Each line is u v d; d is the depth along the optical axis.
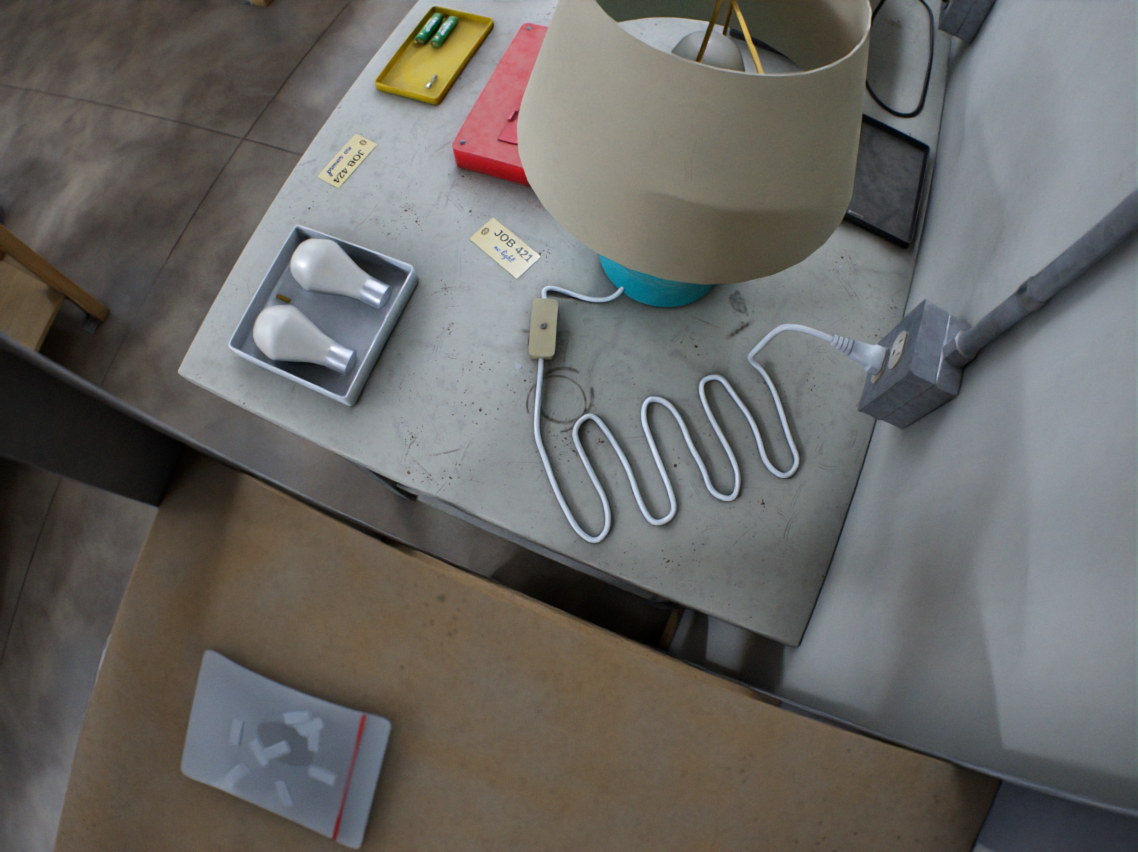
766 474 0.696
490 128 0.746
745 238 0.469
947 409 0.527
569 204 0.498
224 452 1.621
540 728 0.268
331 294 0.716
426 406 0.713
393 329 0.731
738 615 0.665
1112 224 0.299
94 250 1.761
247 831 0.254
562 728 0.268
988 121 0.611
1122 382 0.285
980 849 0.245
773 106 0.369
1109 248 0.313
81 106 1.905
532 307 0.722
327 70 1.888
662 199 0.447
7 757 1.413
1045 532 0.320
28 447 0.193
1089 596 0.258
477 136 0.743
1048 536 0.315
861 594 0.561
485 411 0.711
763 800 0.260
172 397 1.654
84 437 0.223
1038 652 0.282
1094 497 0.283
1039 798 0.224
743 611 0.666
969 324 0.535
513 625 0.277
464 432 0.706
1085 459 0.303
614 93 0.396
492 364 0.722
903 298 0.741
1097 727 0.212
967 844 0.250
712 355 0.724
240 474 0.291
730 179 0.420
